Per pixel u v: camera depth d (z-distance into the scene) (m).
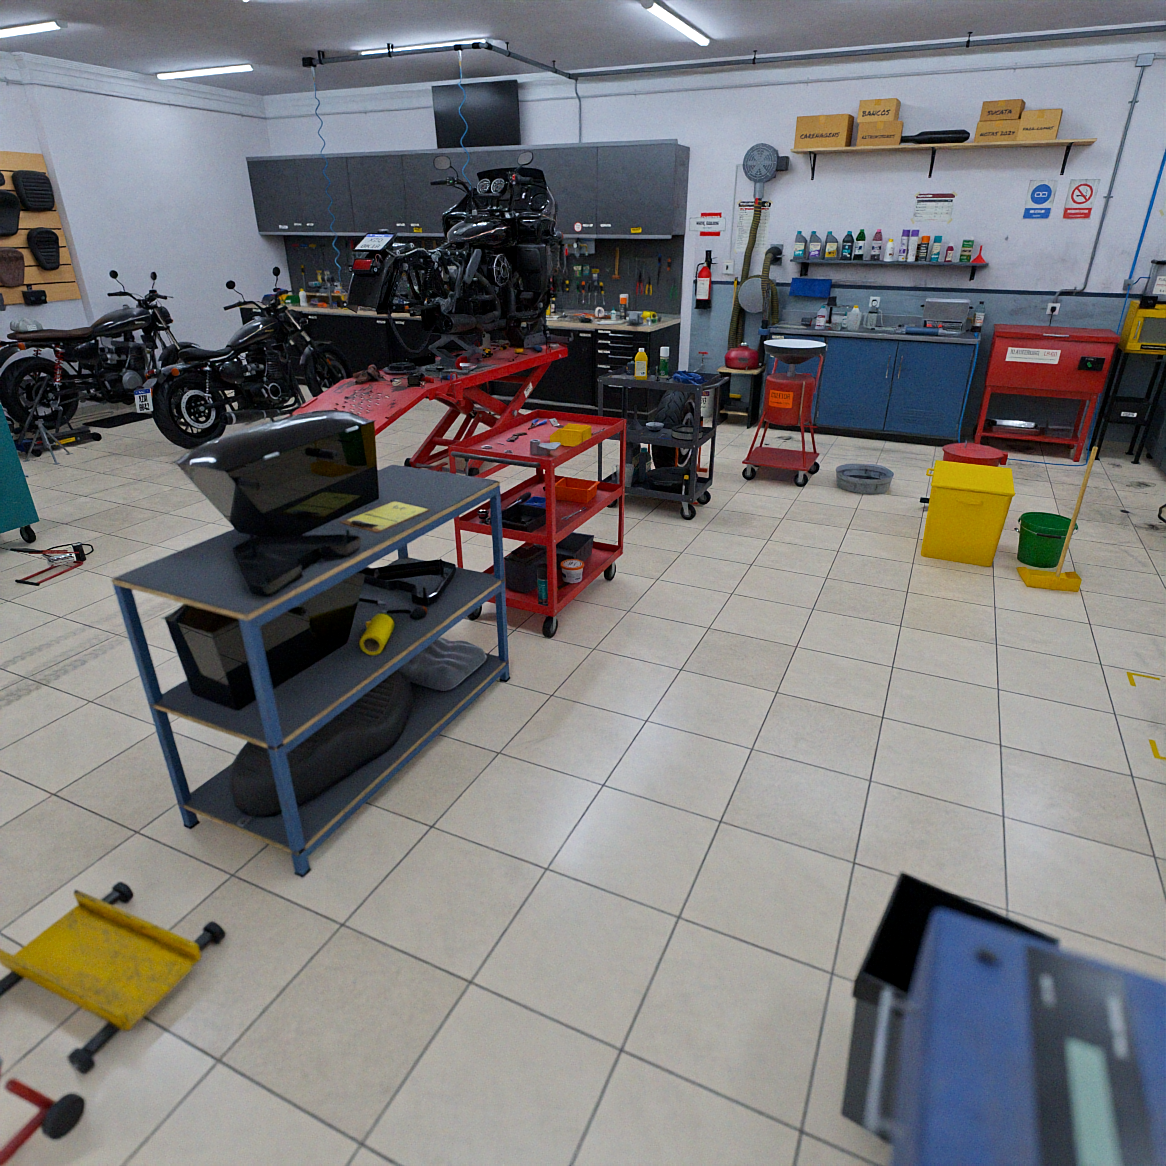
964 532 4.186
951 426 6.356
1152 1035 0.799
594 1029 1.784
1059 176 5.892
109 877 2.195
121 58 6.557
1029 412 6.597
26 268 6.814
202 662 2.095
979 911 1.553
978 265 6.171
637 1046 1.747
